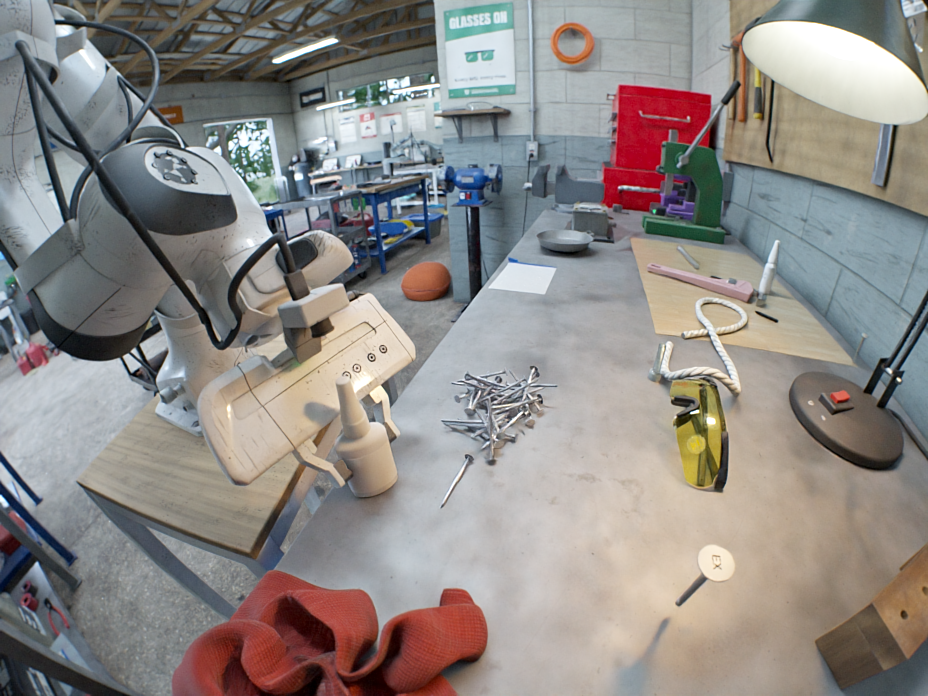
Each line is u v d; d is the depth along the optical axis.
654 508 0.279
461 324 0.575
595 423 0.373
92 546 1.017
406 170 5.857
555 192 1.320
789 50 0.183
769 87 0.689
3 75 0.084
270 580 0.232
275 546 0.343
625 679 0.170
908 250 0.316
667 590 0.217
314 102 7.947
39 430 1.627
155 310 0.362
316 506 1.049
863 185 0.397
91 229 0.144
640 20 1.415
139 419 0.471
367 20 6.533
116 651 0.696
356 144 8.348
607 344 0.506
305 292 0.221
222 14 3.627
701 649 0.175
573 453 0.341
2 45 0.069
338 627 0.172
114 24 2.638
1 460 0.944
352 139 8.292
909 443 0.269
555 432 0.367
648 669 0.173
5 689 0.268
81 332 0.177
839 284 0.517
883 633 0.100
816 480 0.268
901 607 0.103
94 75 0.205
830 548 0.207
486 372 0.462
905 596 0.107
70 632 0.566
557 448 0.348
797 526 0.234
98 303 0.172
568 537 0.266
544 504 0.295
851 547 0.200
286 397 0.256
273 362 0.257
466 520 0.286
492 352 0.502
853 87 0.164
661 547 0.247
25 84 0.105
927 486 0.214
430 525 0.283
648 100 1.215
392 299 2.969
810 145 0.552
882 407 0.294
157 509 0.332
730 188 1.113
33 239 0.153
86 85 0.201
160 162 0.166
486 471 0.330
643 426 0.363
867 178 0.382
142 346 2.612
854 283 0.468
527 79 1.820
